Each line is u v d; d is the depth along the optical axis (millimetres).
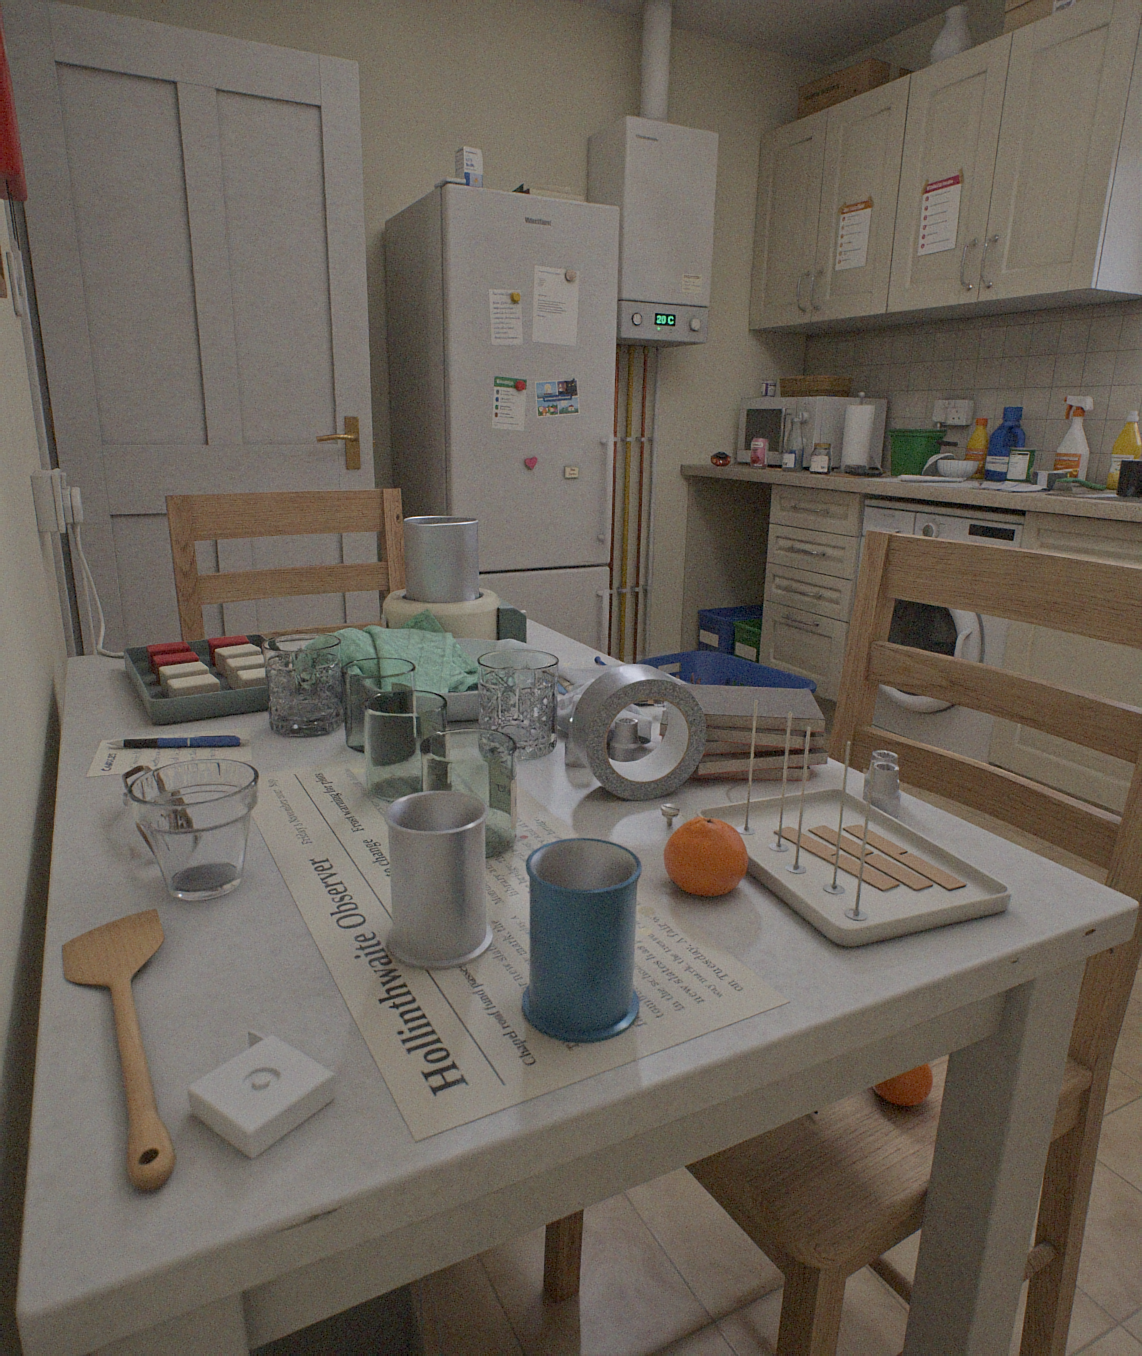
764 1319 1129
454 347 2556
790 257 3447
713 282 3589
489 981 543
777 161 3450
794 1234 720
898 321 3302
